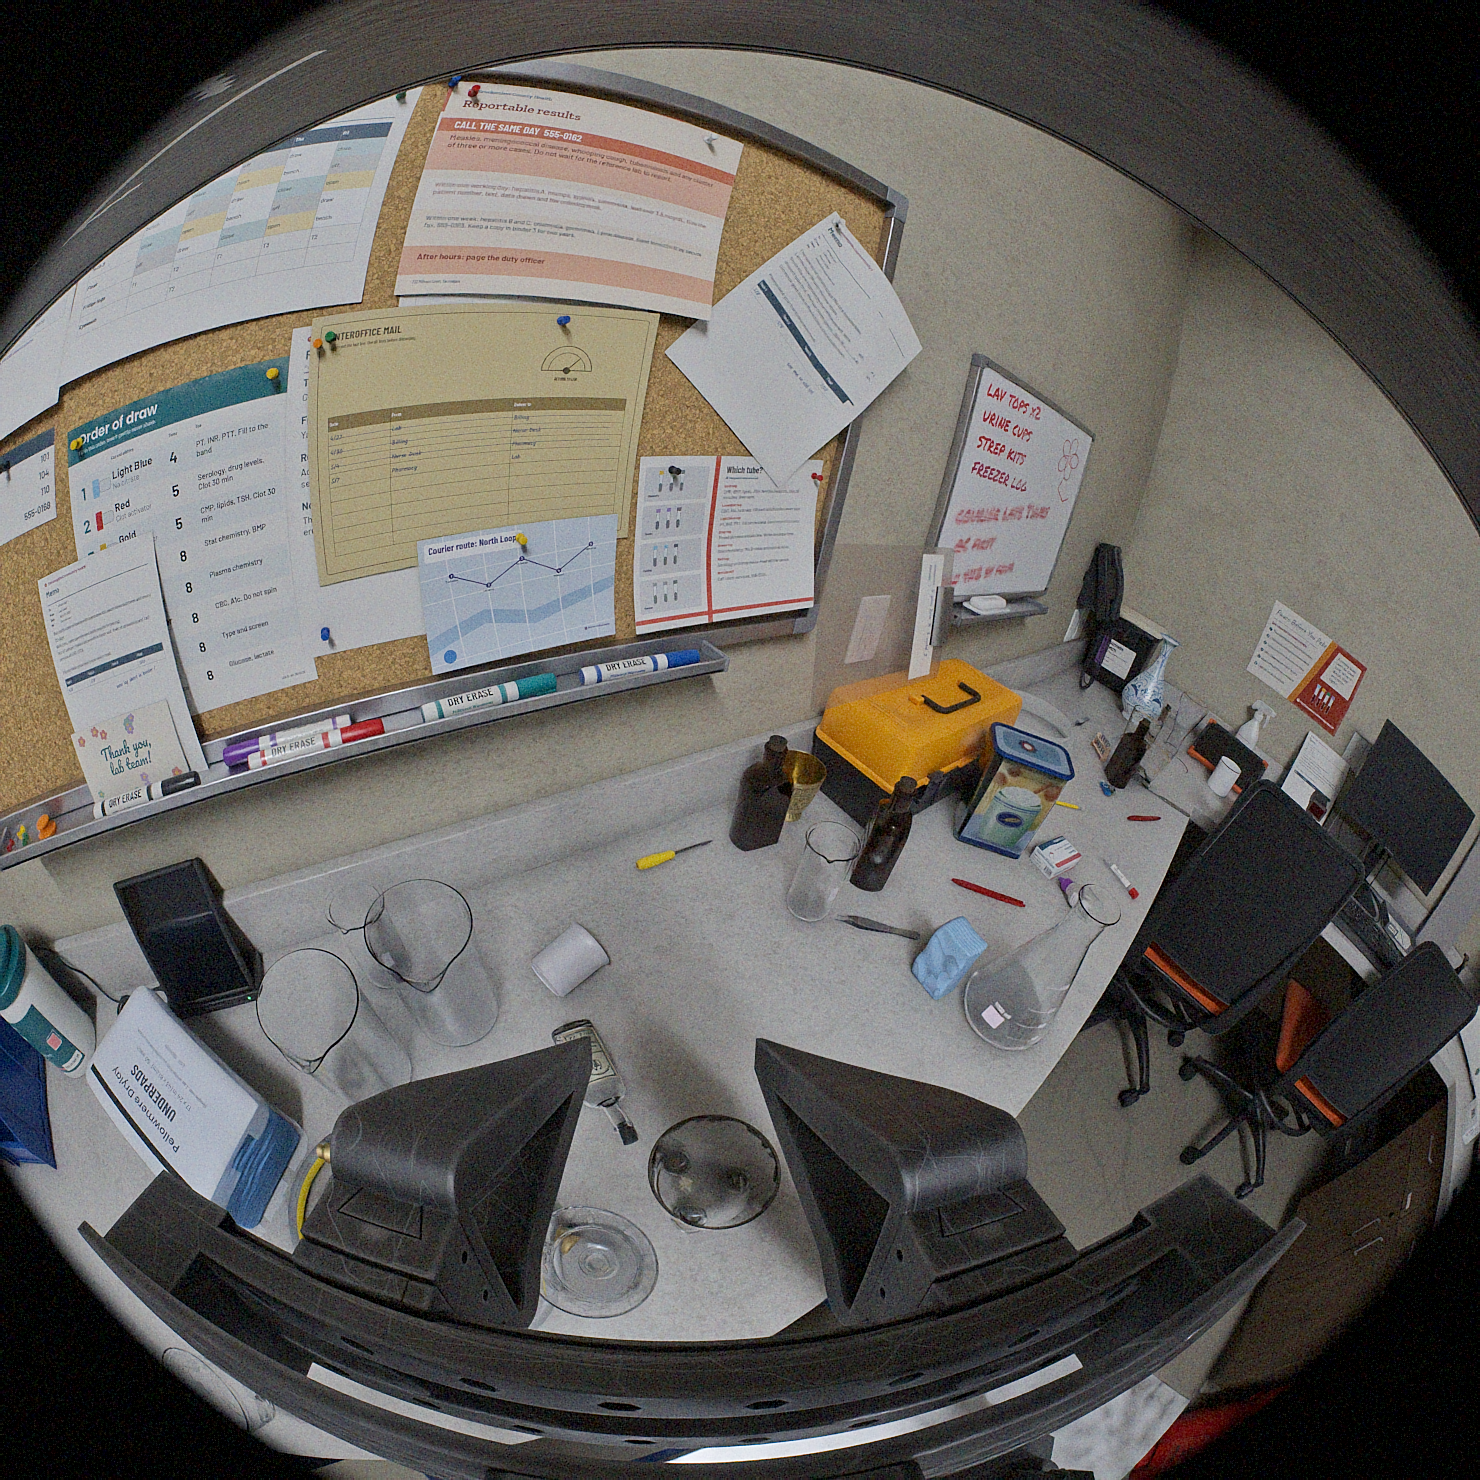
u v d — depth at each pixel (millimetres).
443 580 421
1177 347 1094
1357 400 607
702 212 335
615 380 407
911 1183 51
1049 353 745
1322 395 725
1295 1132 673
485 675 487
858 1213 74
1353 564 853
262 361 217
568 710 606
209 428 216
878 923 689
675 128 258
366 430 307
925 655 885
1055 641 1504
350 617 383
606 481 465
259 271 166
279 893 444
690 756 766
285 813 433
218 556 275
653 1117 446
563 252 304
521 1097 72
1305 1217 469
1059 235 570
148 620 244
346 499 328
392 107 125
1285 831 777
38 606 148
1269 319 752
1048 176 467
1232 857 920
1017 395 737
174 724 291
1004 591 1069
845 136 332
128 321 103
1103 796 1050
